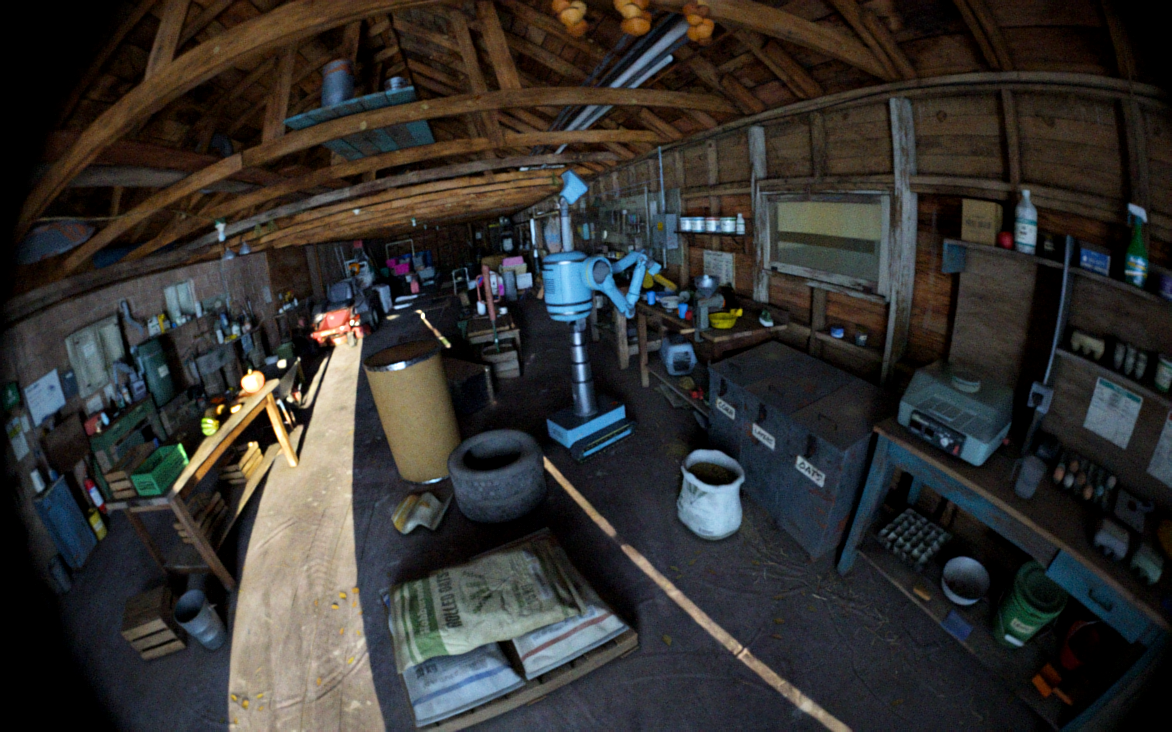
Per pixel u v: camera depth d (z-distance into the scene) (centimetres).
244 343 466.2
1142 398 49.7
